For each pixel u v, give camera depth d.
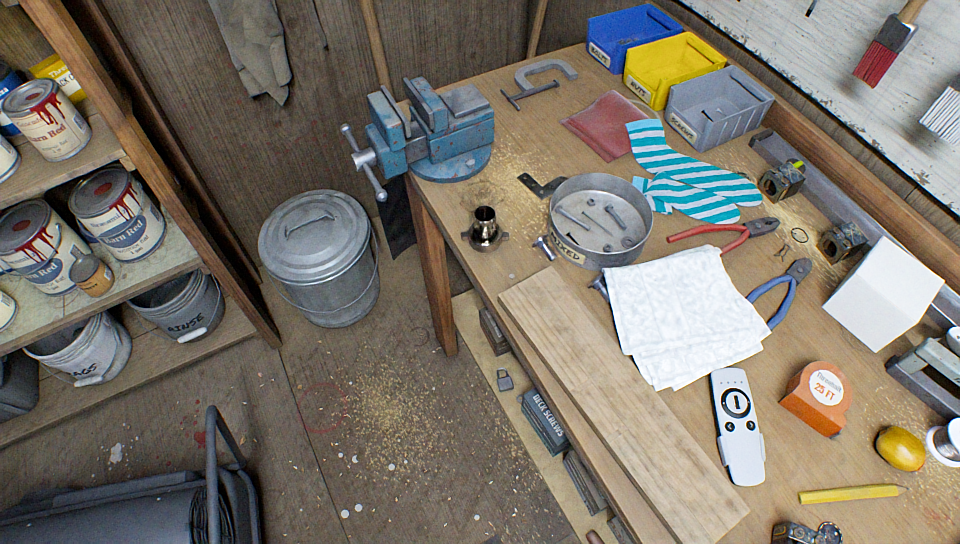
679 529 0.517
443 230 0.809
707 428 0.598
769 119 0.884
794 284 0.696
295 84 1.362
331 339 1.661
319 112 1.470
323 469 1.422
